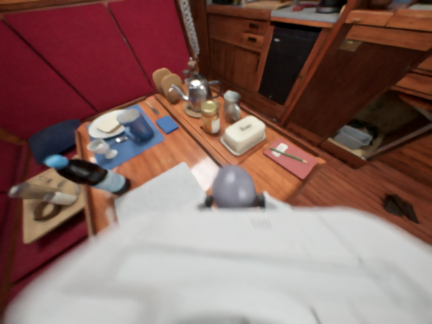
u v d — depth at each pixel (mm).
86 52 846
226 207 118
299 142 387
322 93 996
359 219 73
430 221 875
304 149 390
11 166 746
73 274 51
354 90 846
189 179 347
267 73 1273
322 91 988
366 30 677
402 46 623
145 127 409
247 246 62
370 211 929
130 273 57
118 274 57
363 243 58
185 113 522
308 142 1332
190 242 68
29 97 805
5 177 689
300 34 909
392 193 993
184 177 351
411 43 601
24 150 856
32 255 511
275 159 362
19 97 783
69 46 795
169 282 51
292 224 74
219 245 65
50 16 711
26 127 866
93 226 288
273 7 954
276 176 342
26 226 498
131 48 977
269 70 1240
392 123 1124
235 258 59
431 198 958
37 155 716
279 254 57
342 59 809
